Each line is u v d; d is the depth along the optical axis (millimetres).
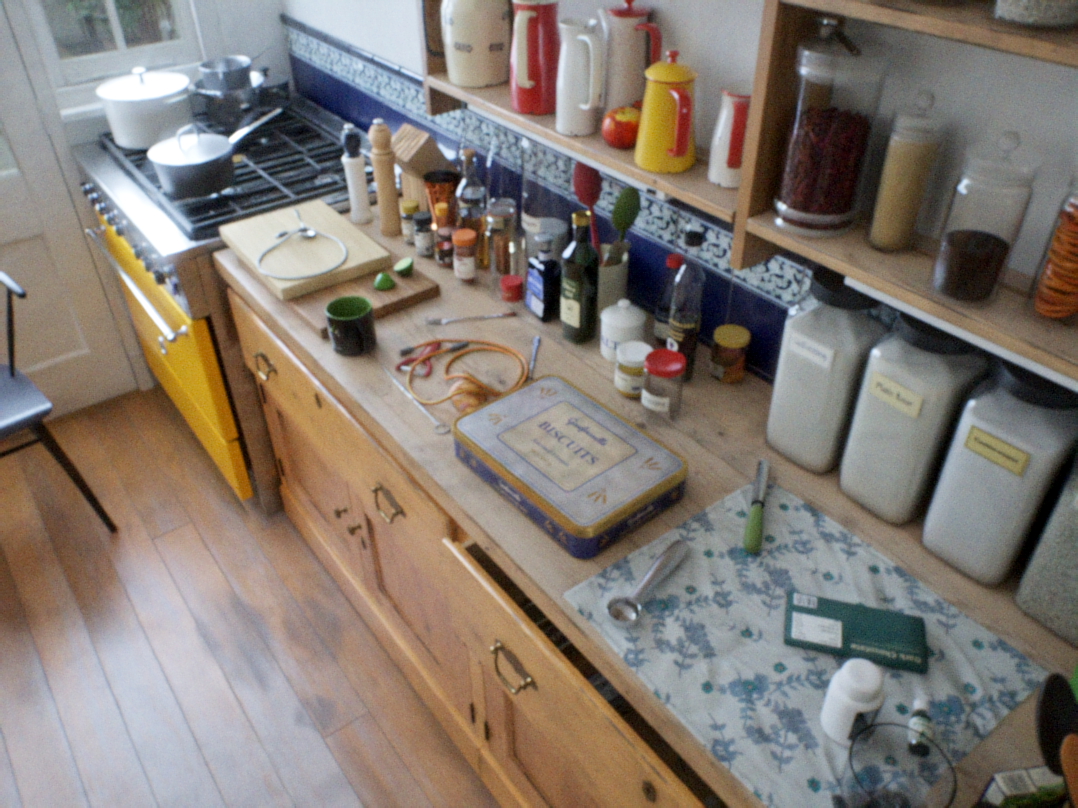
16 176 2597
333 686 2138
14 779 1957
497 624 1359
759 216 1317
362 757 1985
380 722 2056
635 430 1420
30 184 2629
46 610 2346
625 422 1438
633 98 1574
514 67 1667
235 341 2263
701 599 1215
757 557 1276
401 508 1625
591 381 1642
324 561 2427
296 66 2885
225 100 2551
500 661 1412
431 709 2065
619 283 1775
